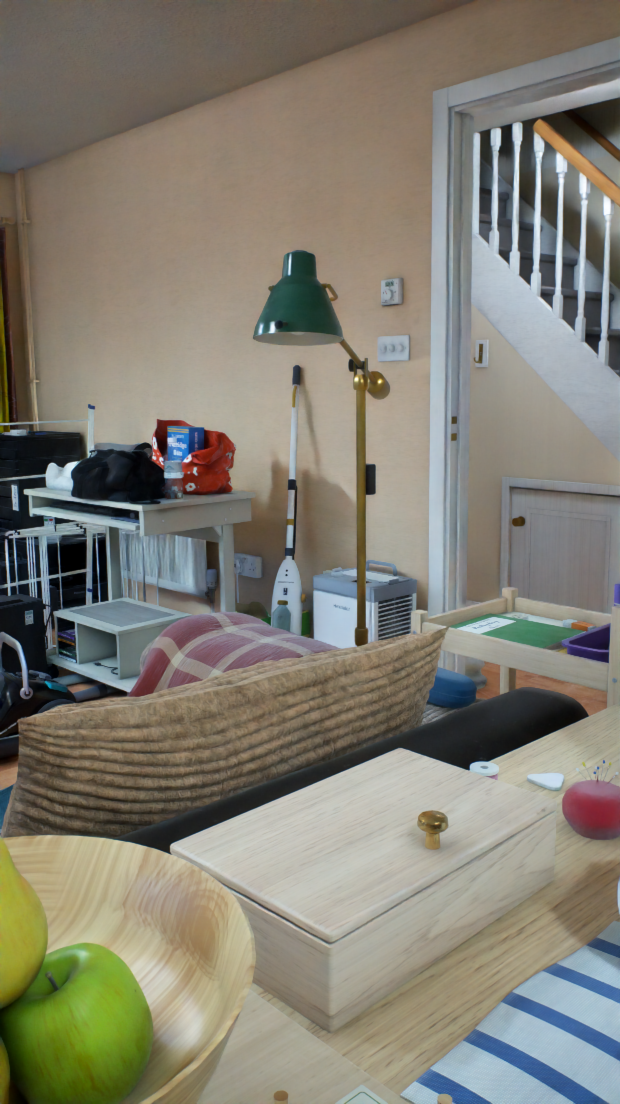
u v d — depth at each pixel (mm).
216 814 945
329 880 659
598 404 4117
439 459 3183
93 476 3281
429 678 1210
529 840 756
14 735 2945
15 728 2949
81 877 604
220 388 4036
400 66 3120
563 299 4655
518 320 4364
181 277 4144
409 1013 628
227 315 3942
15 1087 503
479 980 662
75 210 4723
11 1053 463
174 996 535
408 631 3274
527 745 1090
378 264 3297
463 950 697
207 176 3927
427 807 771
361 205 3321
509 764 1036
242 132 3734
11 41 3167
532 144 5206
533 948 698
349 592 3204
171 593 4505
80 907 600
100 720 913
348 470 3529
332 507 3617
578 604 4318
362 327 3389
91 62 3388
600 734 1121
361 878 661
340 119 3344
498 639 1586
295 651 1693
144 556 4492
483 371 4545
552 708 1251
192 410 4203
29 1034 457
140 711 947
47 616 4064
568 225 5107
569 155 4058
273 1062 527
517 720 1208
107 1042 463
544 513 4389
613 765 1030
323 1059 529
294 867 677
